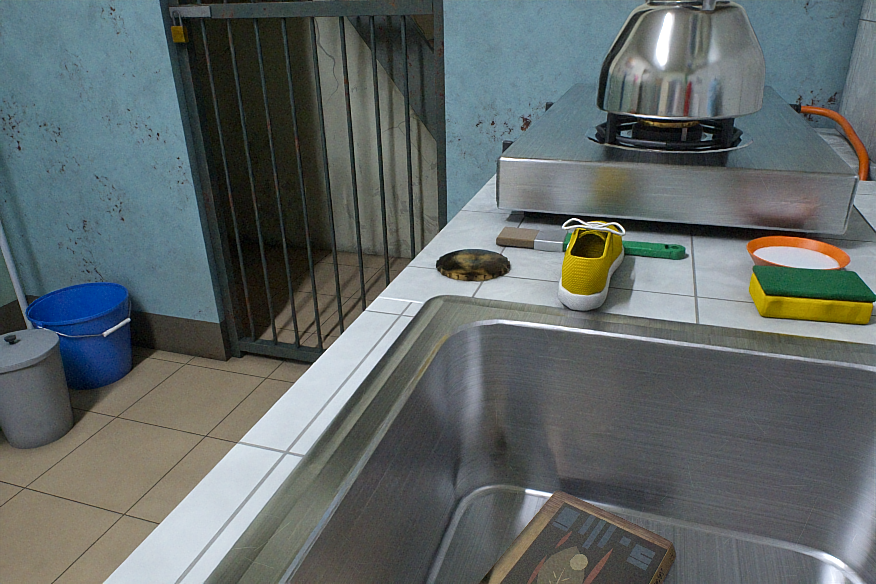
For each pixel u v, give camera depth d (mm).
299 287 2603
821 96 1263
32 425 1671
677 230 764
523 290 621
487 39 1420
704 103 721
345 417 434
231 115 2859
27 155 1996
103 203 1976
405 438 461
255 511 362
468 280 645
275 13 1584
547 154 768
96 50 1758
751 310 571
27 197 2070
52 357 1664
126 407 1861
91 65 1784
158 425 1778
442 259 677
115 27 1710
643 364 533
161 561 332
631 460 567
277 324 2312
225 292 2004
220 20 2691
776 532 546
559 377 562
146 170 1871
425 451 503
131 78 1759
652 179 719
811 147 766
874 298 528
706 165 701
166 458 1649
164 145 1815
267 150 2873
